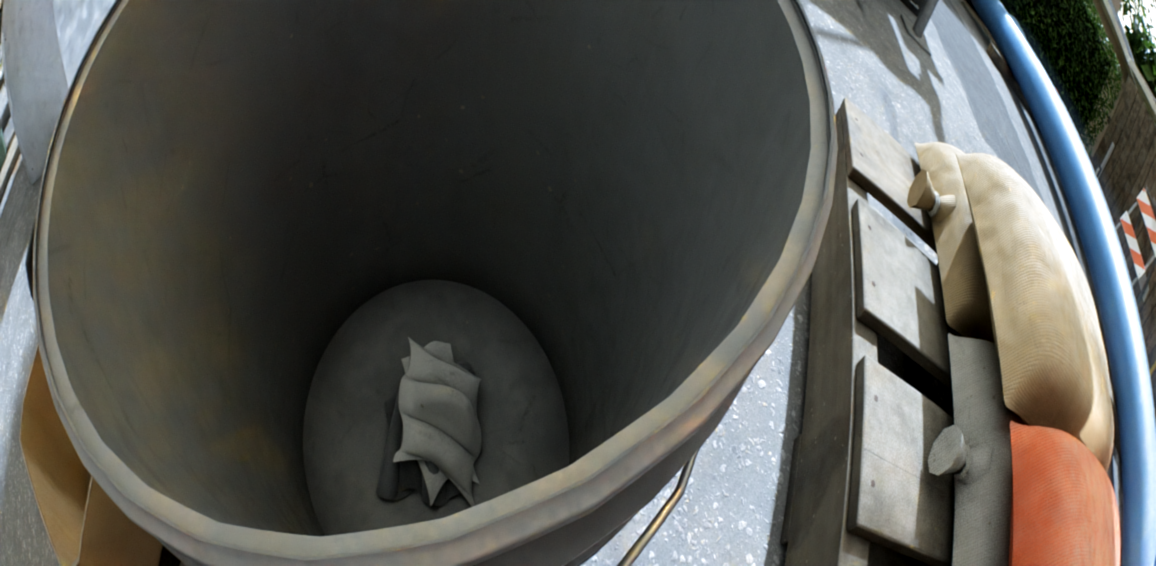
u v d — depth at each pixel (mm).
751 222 153
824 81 127
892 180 548
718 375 73
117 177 116
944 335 449
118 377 91
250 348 287
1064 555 155
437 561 54
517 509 59
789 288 84
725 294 154
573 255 381
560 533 86
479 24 304
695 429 70
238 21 198
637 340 287
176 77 160
